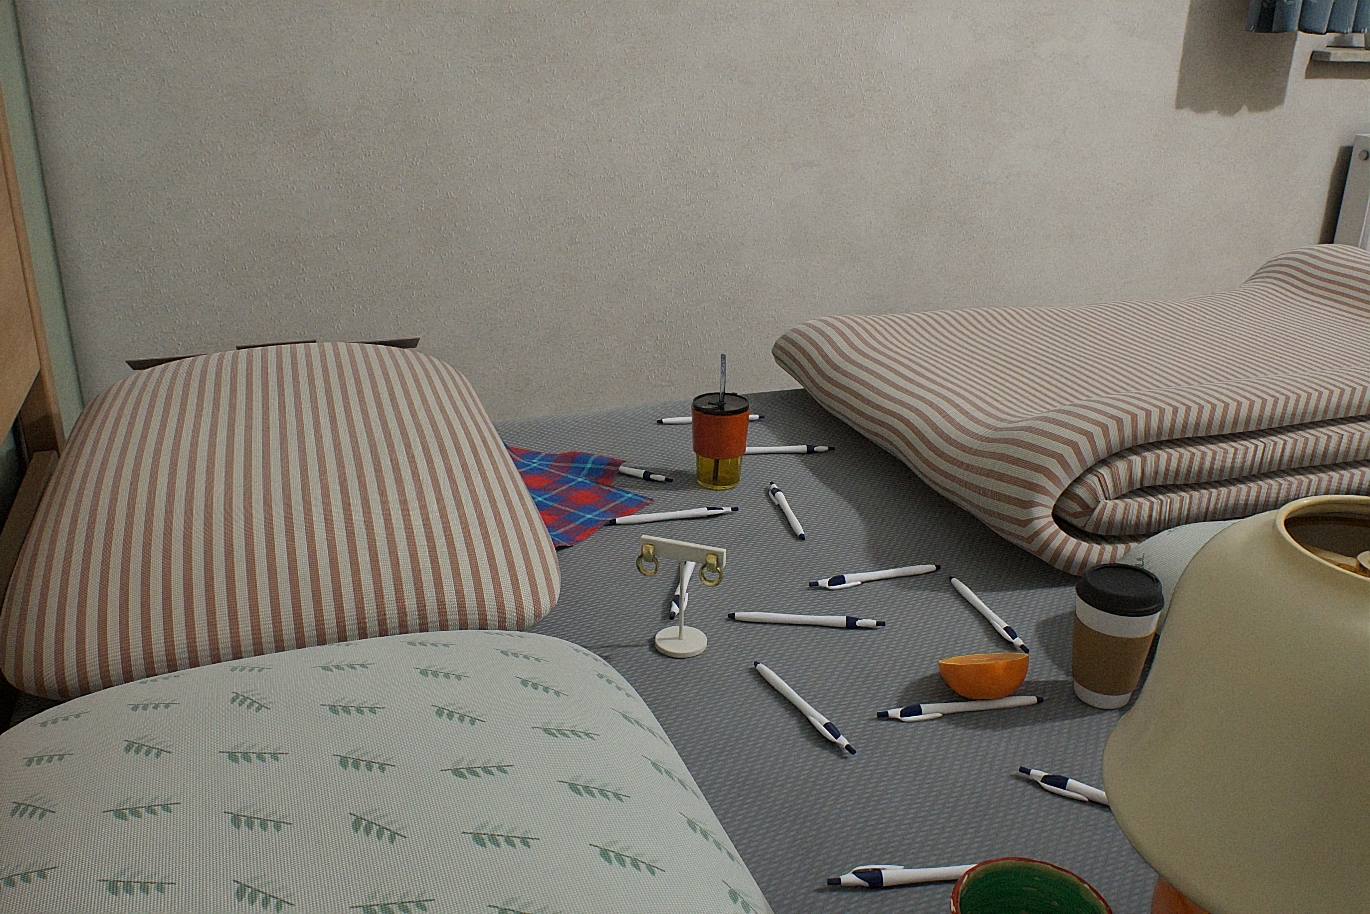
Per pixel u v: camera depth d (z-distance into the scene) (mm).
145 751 622
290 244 1872
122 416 1098
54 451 1367
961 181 2240
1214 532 997
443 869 538
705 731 895
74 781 602
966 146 2216
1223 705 525
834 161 2137
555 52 1902
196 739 631
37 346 1326
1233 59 2348
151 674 828
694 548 969
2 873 542
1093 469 1106
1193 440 1142
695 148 2040
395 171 1886
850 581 1111
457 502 971
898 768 856
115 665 820
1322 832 498
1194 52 2311
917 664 987
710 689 949
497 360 2059
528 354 2075
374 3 1784
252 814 576
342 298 1931
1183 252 2482
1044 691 951
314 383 1175
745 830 791
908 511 1272
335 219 1881
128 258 1798
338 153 1846
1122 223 2401
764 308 2197
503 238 1985
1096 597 892
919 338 1542
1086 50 2227
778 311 2209
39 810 582
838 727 902
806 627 1042
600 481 1332
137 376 1255
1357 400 1175
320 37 1776
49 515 950
